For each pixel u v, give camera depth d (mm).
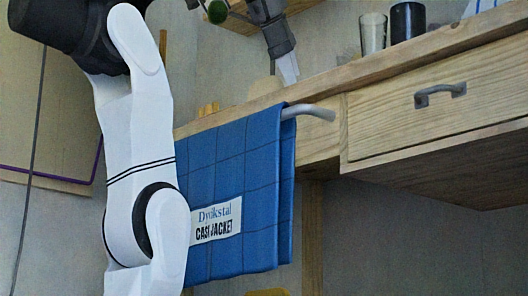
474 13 1564
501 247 2062
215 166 1947
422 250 2242
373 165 1717
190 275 1954
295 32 2764
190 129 2168
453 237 2174
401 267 2288
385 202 2364
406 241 2288
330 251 2498
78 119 2785
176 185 1847
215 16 2234
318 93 1828
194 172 2004
